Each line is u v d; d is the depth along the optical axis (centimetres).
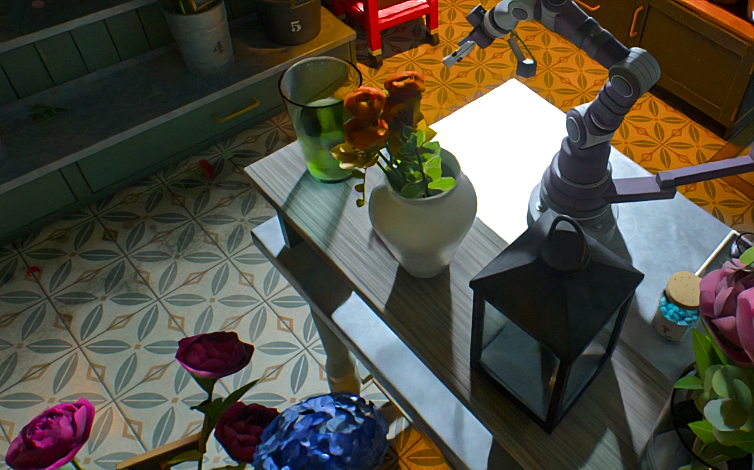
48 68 198.5
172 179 206.0
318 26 238.5
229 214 205.8
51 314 175.9
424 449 162.4
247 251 197.0
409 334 87.8
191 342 94.5
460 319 90.3
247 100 225.8
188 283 187.2
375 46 257.6
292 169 106.0
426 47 278.9
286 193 102.3
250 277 190.9
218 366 91.3
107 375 166.2
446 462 145.5
